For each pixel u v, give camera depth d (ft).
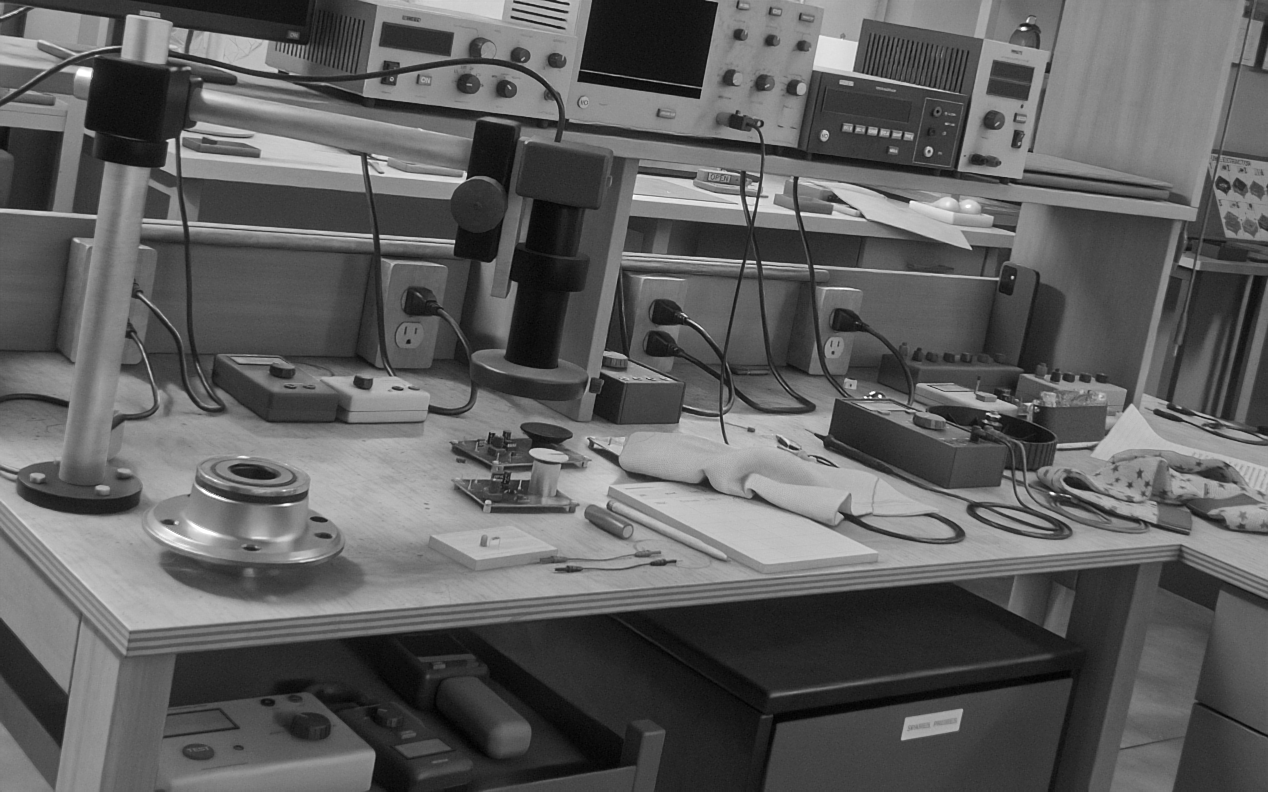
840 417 6.389
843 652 5.371
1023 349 8.192
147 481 4.525
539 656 5.770
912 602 5.982
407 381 6.102
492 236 4.304
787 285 7.538
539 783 4.644
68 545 3.979
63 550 3.944
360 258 6.236
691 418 6.335
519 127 4.359
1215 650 5.798
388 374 5.919
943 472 5.999
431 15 5.181
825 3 15.559
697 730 5.154
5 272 5.477
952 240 13.531
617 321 6.955
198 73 4.971
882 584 4.974
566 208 4.301
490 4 13.465
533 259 4.287
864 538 5.211
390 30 5.105
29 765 8.748
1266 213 19.619
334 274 6.186
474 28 5.283
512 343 4.364
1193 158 7.732
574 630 5.636
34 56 4.825
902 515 5.535
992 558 5.257
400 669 5.250
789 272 7.455
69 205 10.444
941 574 5.124
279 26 5.243
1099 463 6.846
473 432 5.592
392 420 5.514
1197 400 20.415
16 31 11.339
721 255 14.662
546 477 4.948
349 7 5.190
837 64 14.227
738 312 7.398
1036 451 6.475
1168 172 7.826
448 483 4.993
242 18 5.166
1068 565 5.495
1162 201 7.755
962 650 5.590
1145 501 6.226
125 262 4.223
